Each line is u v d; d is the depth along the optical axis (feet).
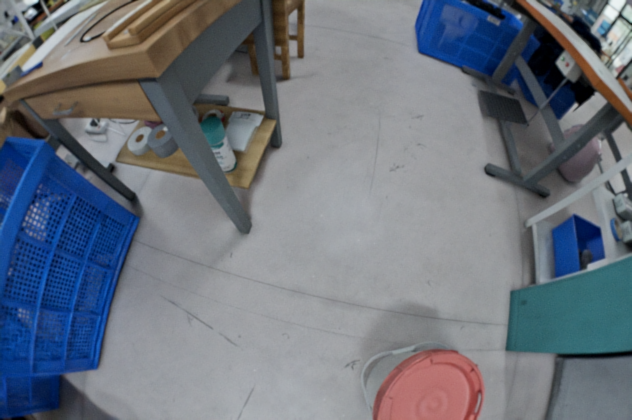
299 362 2.384
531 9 1.791
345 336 2.512
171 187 3.093
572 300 1.598
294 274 2.750
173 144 2.519
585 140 1.970
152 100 0.974
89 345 1.973
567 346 1.448
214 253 2.789
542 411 1.963
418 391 1.635
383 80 4.122
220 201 2.088
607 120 1.502
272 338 2.470
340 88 3.946
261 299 2.625
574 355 2.250
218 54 1.270
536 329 2.005
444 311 2.635
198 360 2.307
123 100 0.993
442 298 2.695
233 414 2.097
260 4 1.481
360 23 5.110
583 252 2.660
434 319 2.598
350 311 2.619
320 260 2.824
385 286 2.737
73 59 0.669
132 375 2.120
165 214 2.940
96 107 1.061
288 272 2.755
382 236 2.965
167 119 1.109
